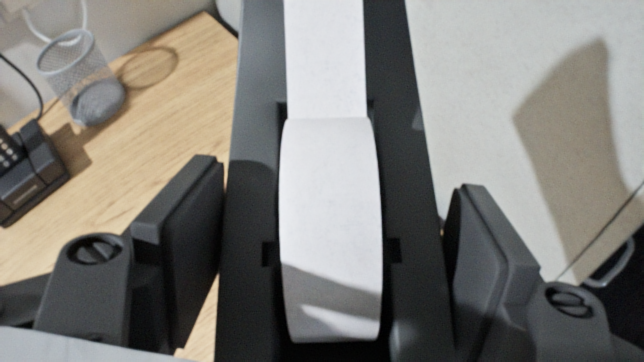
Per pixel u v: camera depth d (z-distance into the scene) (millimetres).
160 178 483
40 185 469
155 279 73
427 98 349
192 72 573
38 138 484
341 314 88
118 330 52
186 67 580
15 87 544
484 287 79
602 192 244
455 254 99
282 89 120
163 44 616
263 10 117
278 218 112
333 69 106
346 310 87
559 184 274
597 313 64
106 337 50
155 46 616
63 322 51
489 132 308
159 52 607
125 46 620
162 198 82
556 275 331
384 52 120
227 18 648
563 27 205
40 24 512
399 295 96
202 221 93
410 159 111
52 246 449
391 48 119
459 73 298
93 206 472
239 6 576
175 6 628
